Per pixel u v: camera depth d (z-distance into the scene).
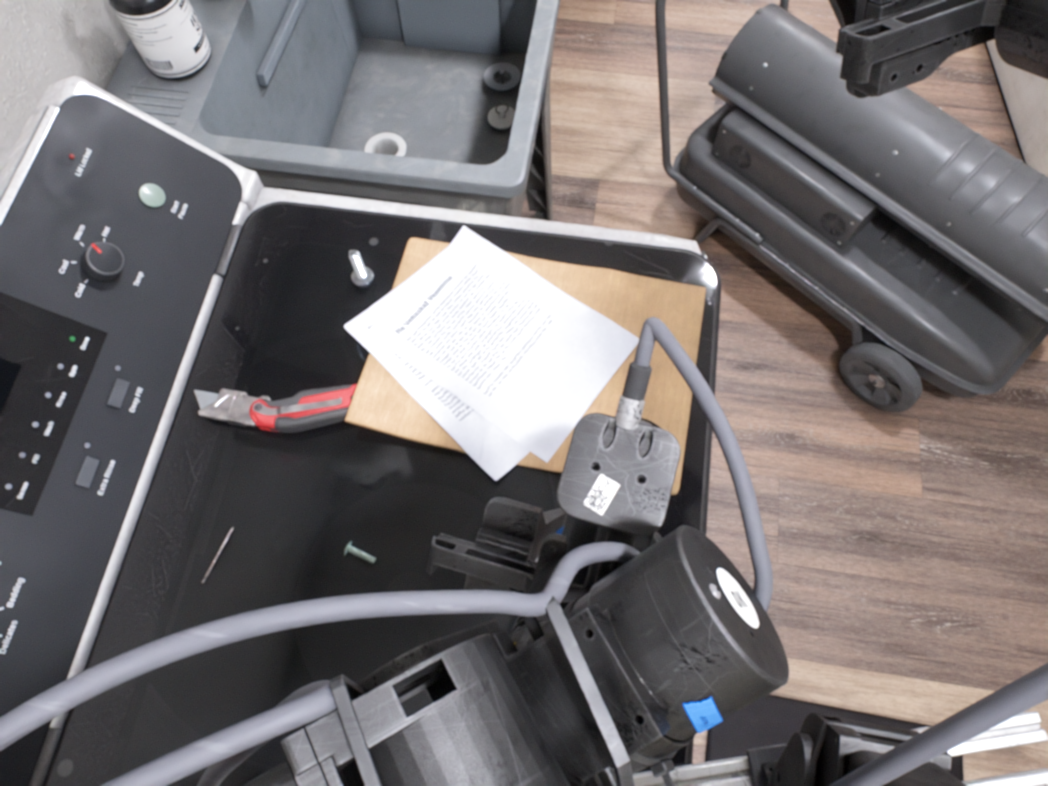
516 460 0.664
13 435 0.621
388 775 0.209
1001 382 1.528
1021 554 1.562
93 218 0.696
